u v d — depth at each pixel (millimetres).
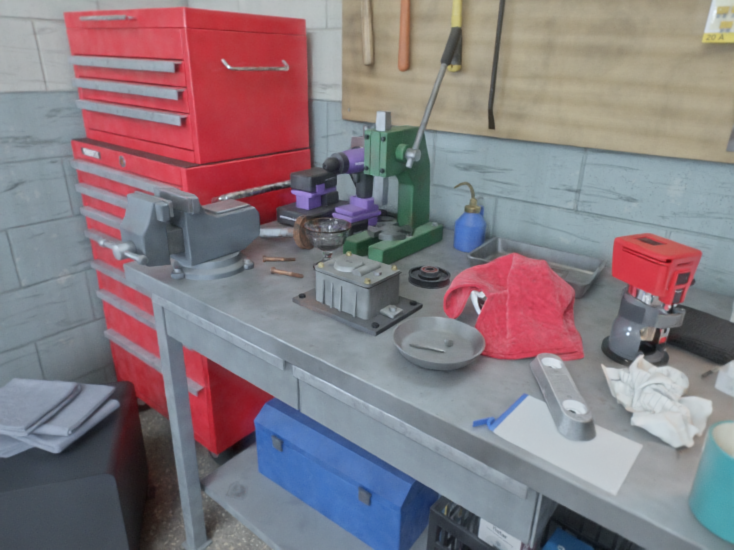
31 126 1645
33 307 1787
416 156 1161
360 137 1546
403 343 859
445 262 1247
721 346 857
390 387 772
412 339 872
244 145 1478
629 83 1098
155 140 1484
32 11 1574
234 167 1463
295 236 1275
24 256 1724
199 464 1851
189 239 1076
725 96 1005
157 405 1890
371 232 1267
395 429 788
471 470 714
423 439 756
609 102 1131
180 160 1427
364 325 926
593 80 1138
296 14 1627
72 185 1782
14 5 1537
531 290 902
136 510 1522
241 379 1701
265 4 1696
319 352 858
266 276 1145
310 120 1717
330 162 1281
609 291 1112
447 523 1071
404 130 1197
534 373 807
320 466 1354
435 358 819
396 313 956
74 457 1329
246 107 1451
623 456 650
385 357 848
